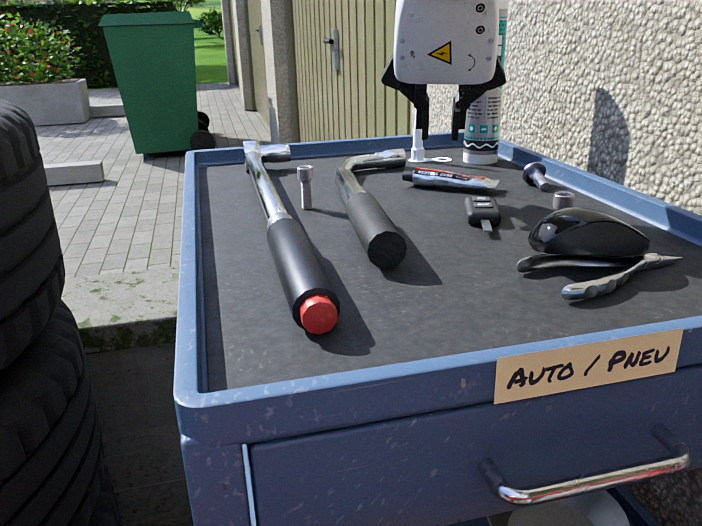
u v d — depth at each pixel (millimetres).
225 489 318
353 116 2533
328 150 921
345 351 380
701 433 399
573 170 719
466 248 542
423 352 377
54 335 617
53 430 554
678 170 643
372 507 351
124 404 1047
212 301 453
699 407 389
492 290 459
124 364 1020
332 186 752
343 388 312
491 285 467
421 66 593
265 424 308
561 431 367
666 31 637
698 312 417
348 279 485
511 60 961
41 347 591
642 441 387
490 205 605
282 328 411
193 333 365
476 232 581
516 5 927
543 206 654
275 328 411
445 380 326
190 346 351
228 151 885
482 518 689
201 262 528
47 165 4062
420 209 654
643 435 386
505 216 625
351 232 590
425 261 516
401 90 631
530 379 340
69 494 573
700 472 660
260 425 308
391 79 626
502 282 472
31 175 533
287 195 719
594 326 403
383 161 817
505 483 339
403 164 826
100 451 679
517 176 776
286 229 500
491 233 578
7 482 492
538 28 875
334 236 580
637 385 368
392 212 647
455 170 814
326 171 826
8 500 489
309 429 316
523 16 911
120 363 1018
